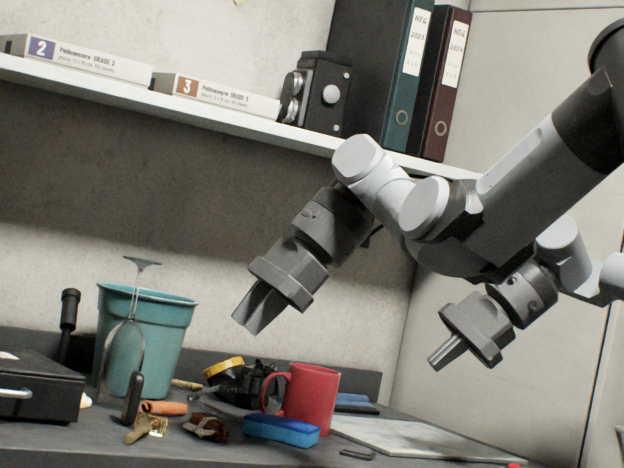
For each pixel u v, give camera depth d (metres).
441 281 2.510
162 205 2.240
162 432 1.736
